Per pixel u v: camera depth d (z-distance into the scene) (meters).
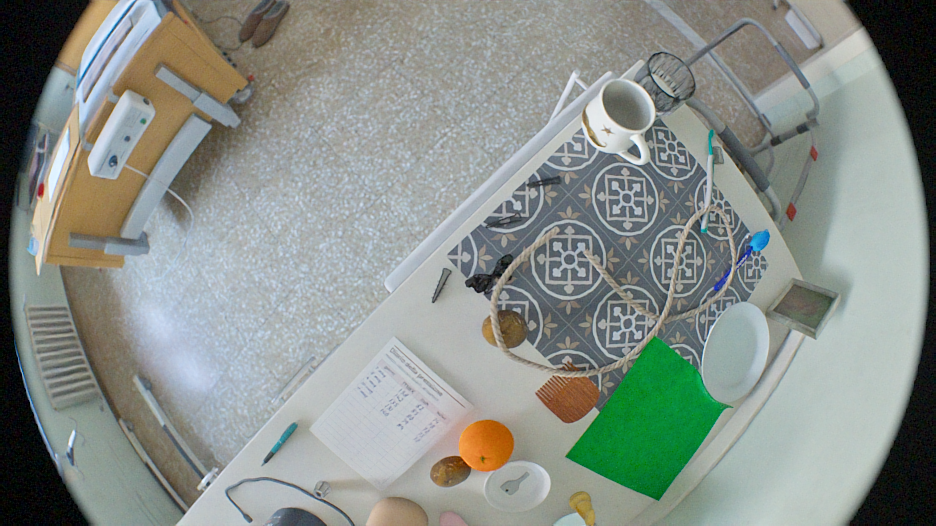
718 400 0.527
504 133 1.476
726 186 0.562
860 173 0.506
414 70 1.487
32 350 0.723
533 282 0.557
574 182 0.562
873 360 0.263
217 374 1.447
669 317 0.546
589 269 0.557
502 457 0.486
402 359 0.551
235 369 1.448
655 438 0.545
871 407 0.213
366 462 0.546
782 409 0.444
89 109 0.962
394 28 1.496
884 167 0.376
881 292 0.307
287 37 1.500
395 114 1.480
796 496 0.264
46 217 0.754
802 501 0.243
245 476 0.547
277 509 0.545
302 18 1.503
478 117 1.479
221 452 1.433
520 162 0.618
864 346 0.307
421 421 0.548
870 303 0.335
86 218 0.816
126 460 1.214
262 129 1.483
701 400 0.547
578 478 0.547
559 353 0.553
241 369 1.448
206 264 1.464
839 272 0.485
